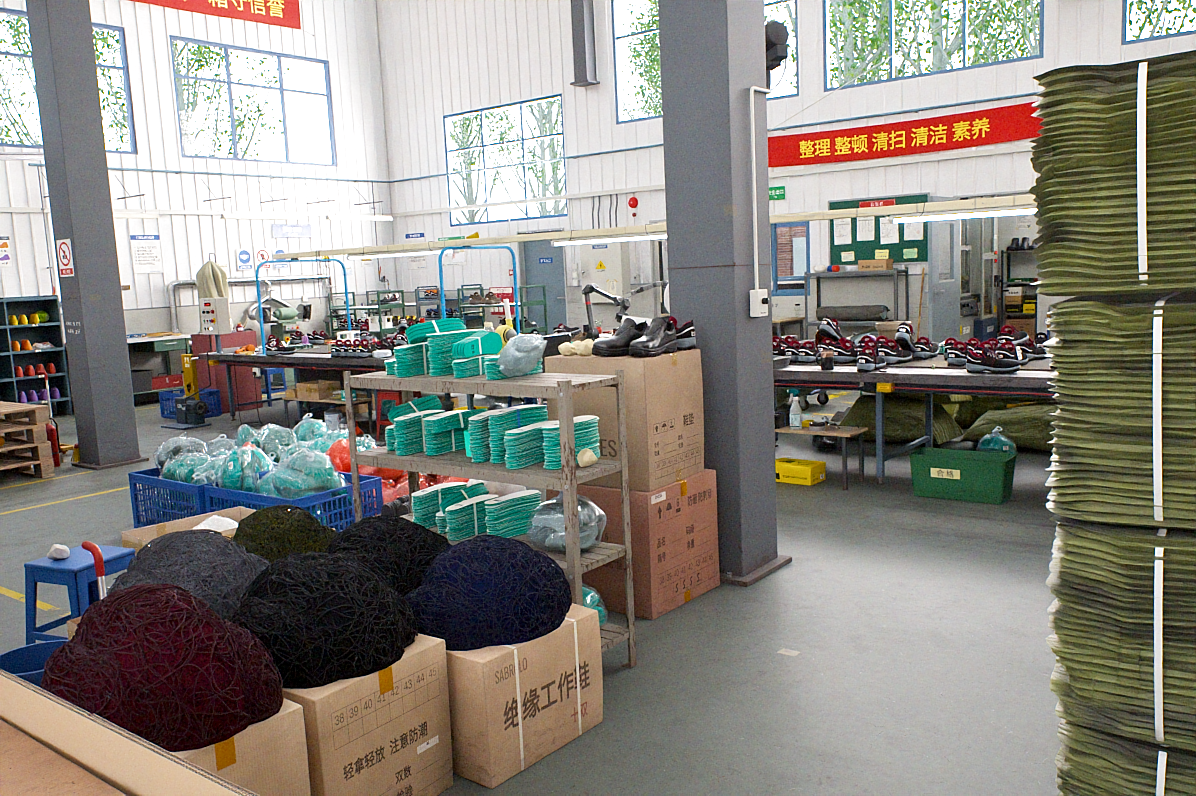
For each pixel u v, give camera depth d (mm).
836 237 11605
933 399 7436
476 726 2834
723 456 4516
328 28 15124
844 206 11495
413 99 15603
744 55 4345
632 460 4094
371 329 12656
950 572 4545
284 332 14128
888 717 3155
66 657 2279
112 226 8242
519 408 3705
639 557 4110
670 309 4584
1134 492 1957
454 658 2856
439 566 3047
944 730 3052
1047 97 1979
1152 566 1949
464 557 3014
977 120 10463
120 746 1453
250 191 14191
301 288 14944
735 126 4310
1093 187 1917
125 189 12521
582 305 14068
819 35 11433
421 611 2955
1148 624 1981
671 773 2874
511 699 2875
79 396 8302
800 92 11649
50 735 1651
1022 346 6196
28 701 1645
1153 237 1861
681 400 4242
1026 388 5763
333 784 2500
